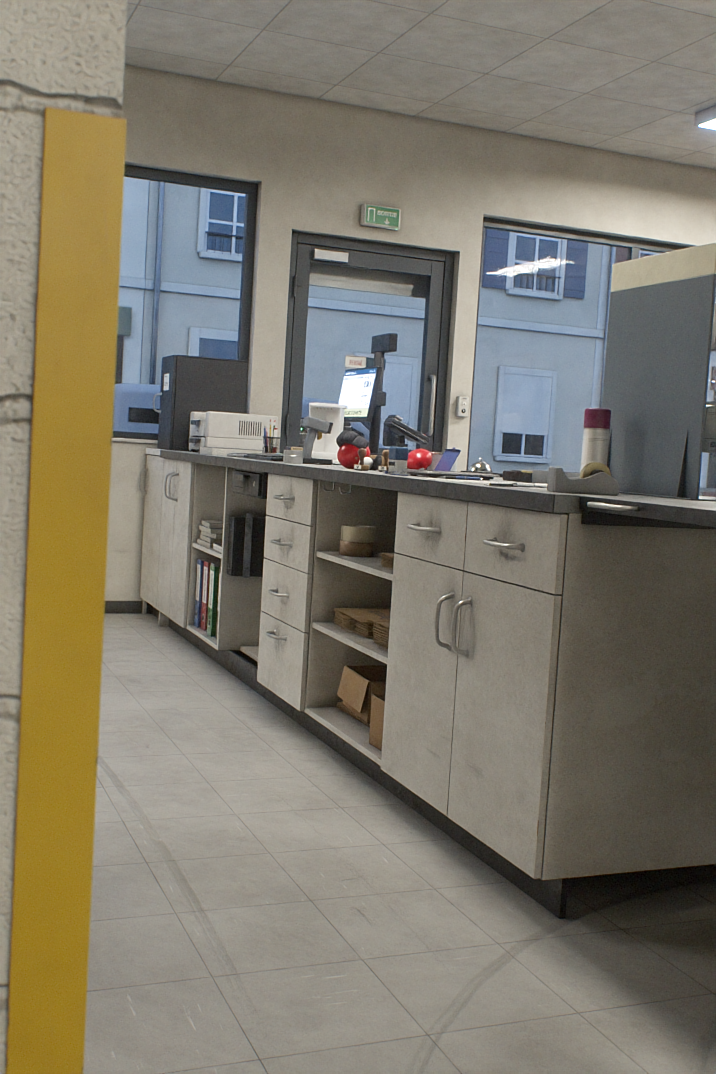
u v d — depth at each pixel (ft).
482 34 17.819
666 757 8.500
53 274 2.508
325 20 17.631
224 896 8.316
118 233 2.551
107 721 13.153
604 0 16.224
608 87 19.971
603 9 16.548
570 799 8.224
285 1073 6.028
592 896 8.743
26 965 2.617
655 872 9.341
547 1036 6.581
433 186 22.662
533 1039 6.537
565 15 16.857
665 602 8.377
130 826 9.680
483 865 9.263
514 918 8.236
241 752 12.187
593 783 8.284
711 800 8.688
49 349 2.519
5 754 2.569
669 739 8.496
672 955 7.774
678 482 8.626
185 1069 6.009
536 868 8.177
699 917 8.460
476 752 9.023
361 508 12.908
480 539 9.068
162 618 19.924
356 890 8.579
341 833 9.824
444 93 20.856
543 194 23.563
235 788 10.914
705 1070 6.313
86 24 2.498
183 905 8.112
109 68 2.523
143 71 20.446
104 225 2.539
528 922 8.180
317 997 6.880
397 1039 6.446
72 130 2.497
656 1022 6.824
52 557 2.560
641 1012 6.938
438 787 9.619
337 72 20.046
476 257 23.135
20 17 2.448
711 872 9.420
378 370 15.127
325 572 12.816
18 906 2.599
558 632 8.074
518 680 8.459
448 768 9.460
